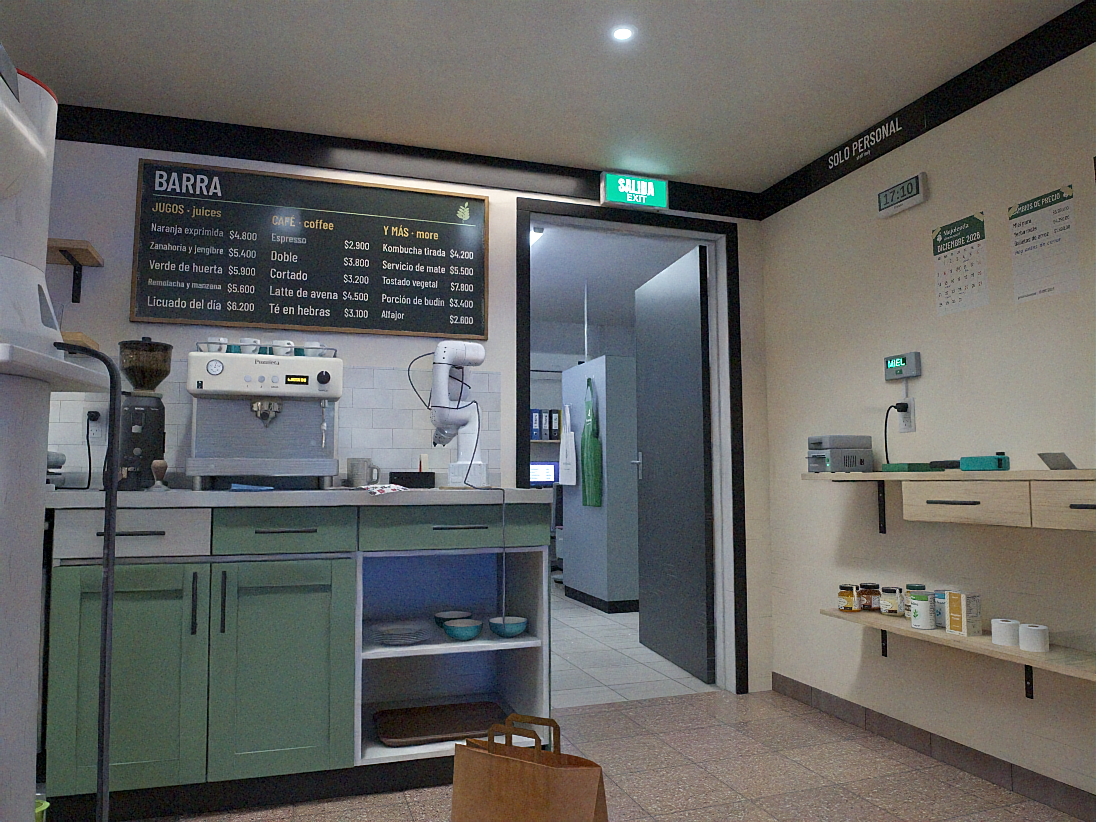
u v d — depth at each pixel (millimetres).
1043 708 2146
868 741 2682
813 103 2691
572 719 2974
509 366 3104
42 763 2053
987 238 2377
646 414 4287
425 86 2573
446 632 2445
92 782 1981
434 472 2751
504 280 3128
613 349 8482
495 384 3069
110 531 545
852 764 2468
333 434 2568
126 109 2697
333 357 2615
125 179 2699
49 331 553
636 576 5377
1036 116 2216
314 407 2555
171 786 2093
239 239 2798
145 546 2073
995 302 2345
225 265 2774
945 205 2538
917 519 2319
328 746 2180
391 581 2854
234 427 2469
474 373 3045
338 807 2162
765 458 3456
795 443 3279
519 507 2425
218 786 2131
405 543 2301
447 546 2341
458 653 2910
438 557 2918
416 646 2365
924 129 2613
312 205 2893
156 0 2072
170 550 2093
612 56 2392
